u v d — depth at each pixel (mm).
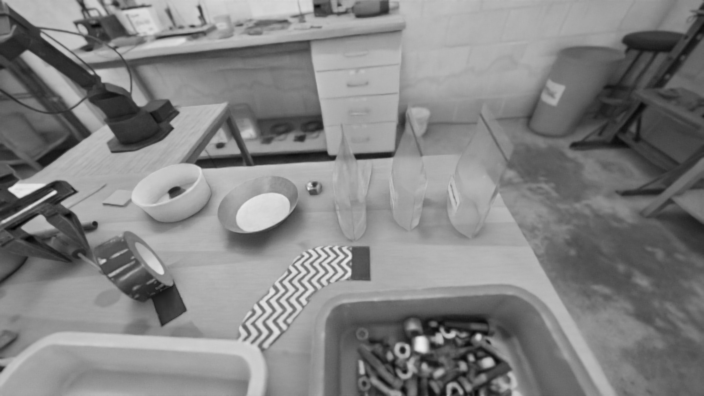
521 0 1661
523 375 269
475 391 264
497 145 311
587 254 1262
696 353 943
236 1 1720
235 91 2173
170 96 2226
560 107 1814
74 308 382
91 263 411
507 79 2020
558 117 1860
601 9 1679
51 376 295
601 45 1828
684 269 1164
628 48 1662
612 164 1697
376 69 1483
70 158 810
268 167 593
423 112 2103
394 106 1642
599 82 1646
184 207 480
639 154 1741
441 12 1722
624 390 890
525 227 1411
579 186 1587
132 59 1535
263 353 312
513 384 263
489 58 1915
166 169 537
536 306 268
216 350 263
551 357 248
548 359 251
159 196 544
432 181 503
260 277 388
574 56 1822
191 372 301
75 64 635
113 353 288
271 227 415
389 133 1787
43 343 287
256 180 503
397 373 276
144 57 1524
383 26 1300
